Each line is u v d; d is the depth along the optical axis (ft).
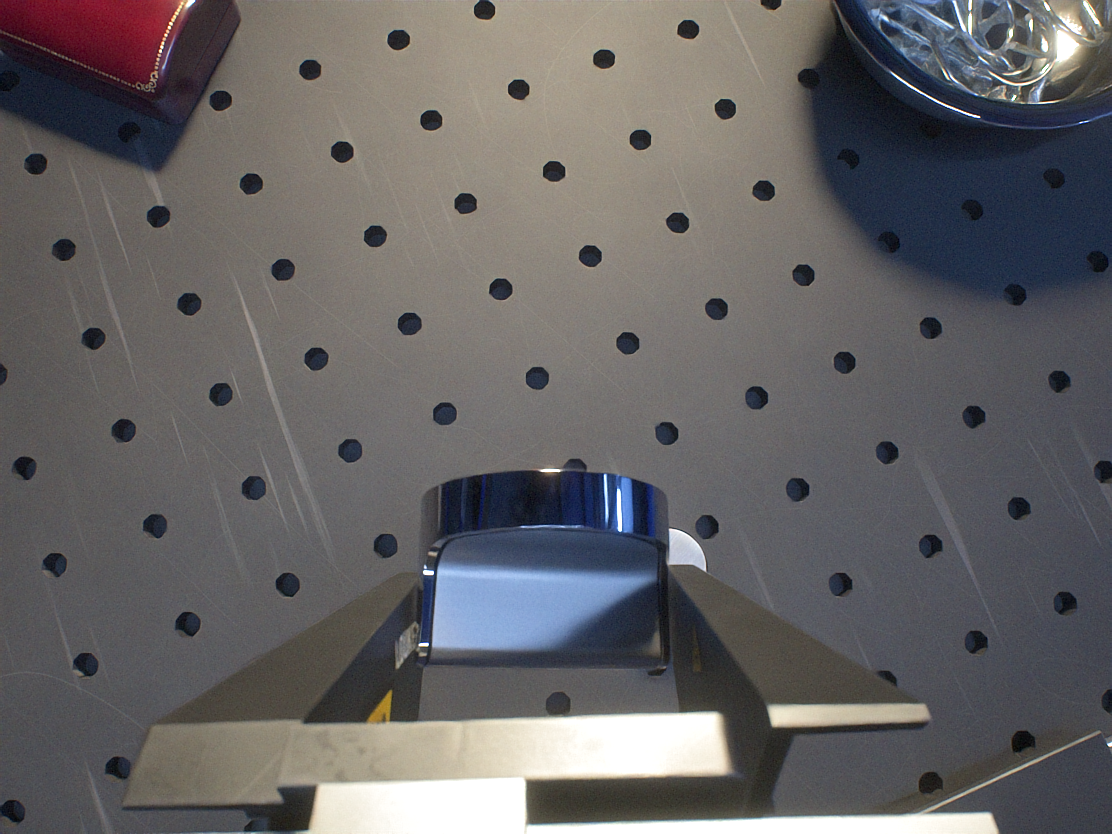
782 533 1.399
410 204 1.475
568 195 1.487
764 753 0.340
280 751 0.322
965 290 1.479
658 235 1.479
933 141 1.525
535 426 1.416
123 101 1.460
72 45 1.385
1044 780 1.262
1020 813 1.253
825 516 1.406
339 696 0.386
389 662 0.499
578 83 1.523
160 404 1.403
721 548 1.392
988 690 1.367
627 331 1.449
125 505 1.374
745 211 1.492
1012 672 1.372
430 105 1.507
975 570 1.398
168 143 1.480
